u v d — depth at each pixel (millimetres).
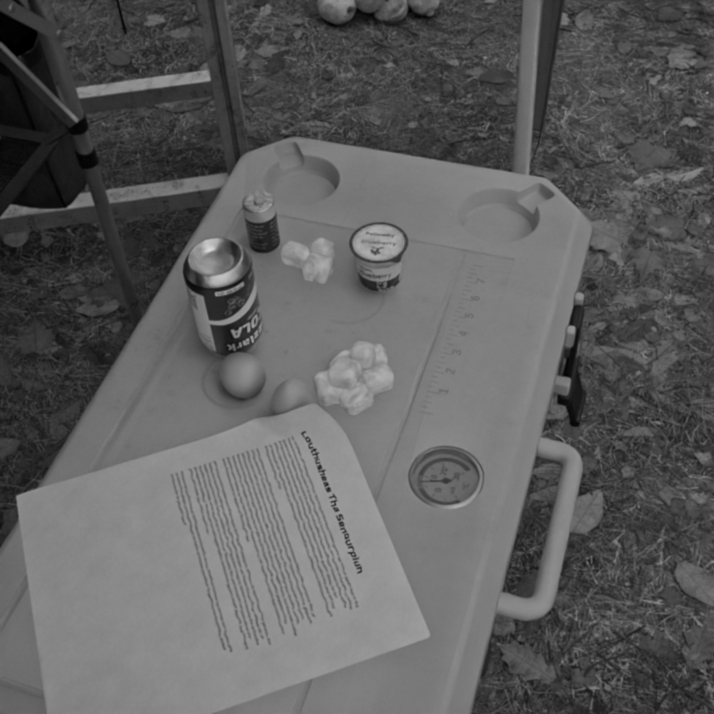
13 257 1817
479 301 1048
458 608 827
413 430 946
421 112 2031
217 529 885
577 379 1158
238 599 841
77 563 870
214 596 844
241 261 938
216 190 1699
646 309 1661
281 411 921
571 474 944
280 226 1138
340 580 848
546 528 1404
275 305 1059
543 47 1512
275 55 2186
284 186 1220
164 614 835
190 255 947
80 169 1404
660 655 1278
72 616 838
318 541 873
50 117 1319
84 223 1868
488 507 888
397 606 830
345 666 799
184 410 974
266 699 786
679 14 2214
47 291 1751
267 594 843
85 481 925
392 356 1006
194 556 869
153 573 860
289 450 936
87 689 797
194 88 1904
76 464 939
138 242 1823
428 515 885
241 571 858
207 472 925
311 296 1065
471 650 815
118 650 817
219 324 966
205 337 990
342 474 916
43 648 821
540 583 876
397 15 2231
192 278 935
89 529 892
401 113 2033
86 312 1715
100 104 1897
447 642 809
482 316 1035
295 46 2206
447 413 957
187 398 984
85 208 1683
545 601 864
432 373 989
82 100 1885
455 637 811
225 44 1498
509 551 887
